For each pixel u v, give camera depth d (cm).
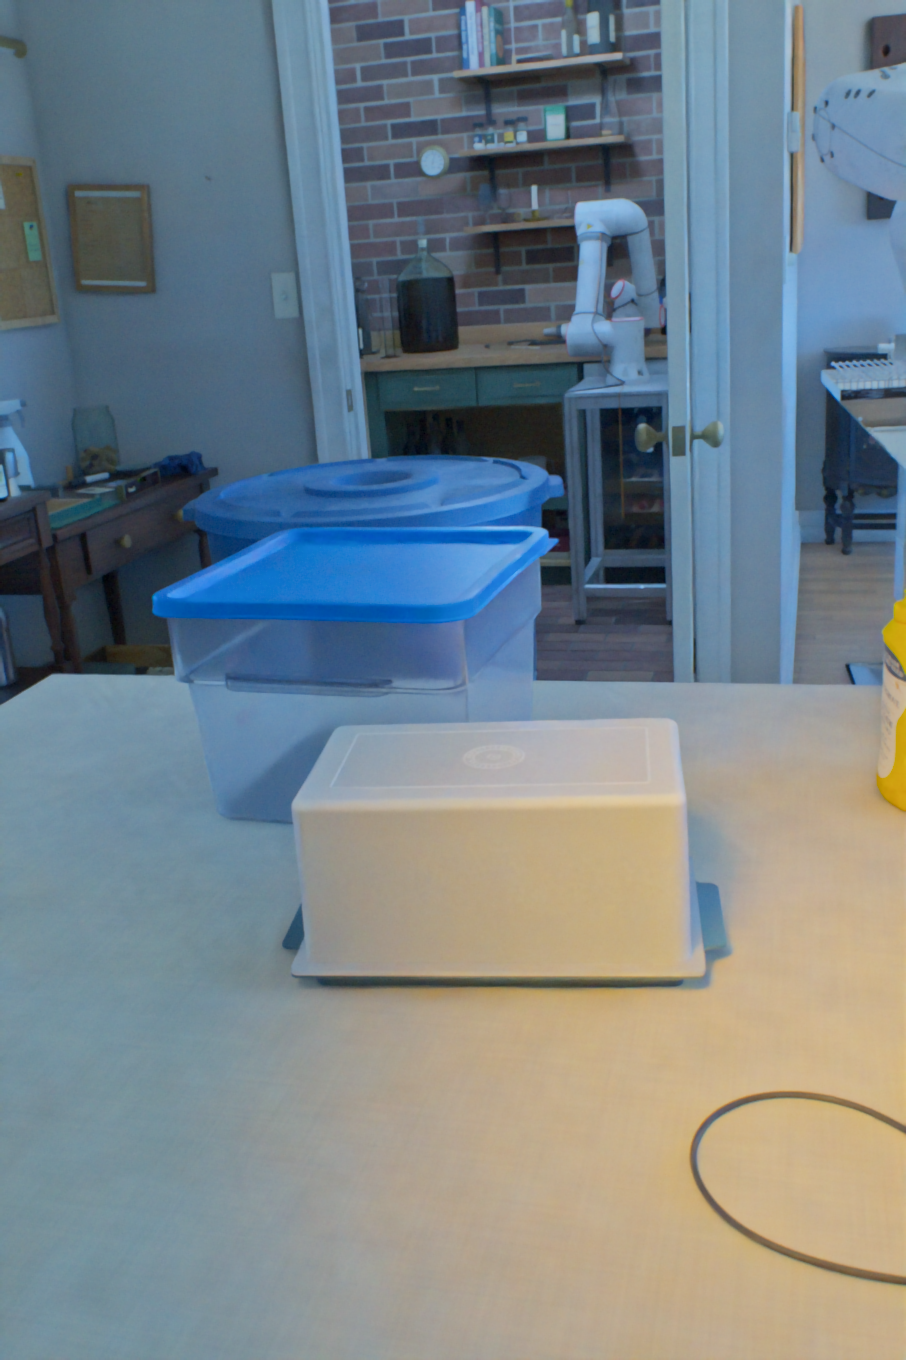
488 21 491.0
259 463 360.3
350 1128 75.3
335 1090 78.8
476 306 542.4
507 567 113.2
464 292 541.4
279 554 128.8
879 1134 71.5
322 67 326.3
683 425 239.3
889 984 85.4
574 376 480.4
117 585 376.0
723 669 342.6
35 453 348.3
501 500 233.1
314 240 335.3
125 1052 84.3
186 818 119.4
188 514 253.7
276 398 353.0
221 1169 72.7
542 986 88.2
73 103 341.8
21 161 337.3
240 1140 75.0
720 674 343.5
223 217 341.1
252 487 264.1
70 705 153.4
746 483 328.0
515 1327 60.6
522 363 482.6
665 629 446.8
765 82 298.6
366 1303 62.6
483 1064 80.3
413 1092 78.1
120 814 121.4
